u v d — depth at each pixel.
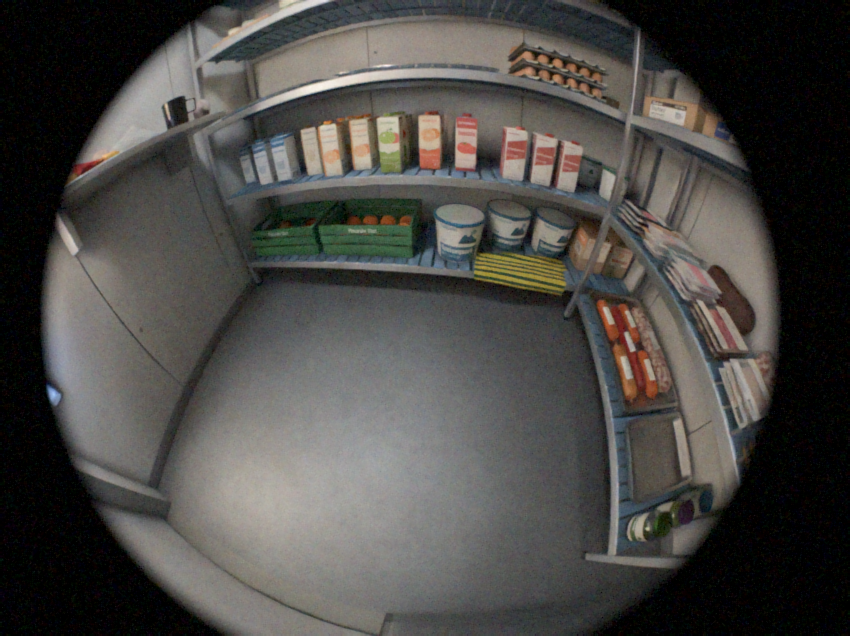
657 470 0.384
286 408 0.801
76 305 0.242
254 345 0.992
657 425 0.482
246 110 0.558
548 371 0.865
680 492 0.297
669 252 0.378
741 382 0.135
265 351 0.970
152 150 0.326
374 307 1.119
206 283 0.893
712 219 0.340
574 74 0.378
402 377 0.887
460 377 0.878
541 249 1.059
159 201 0.525
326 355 0.956
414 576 0.425
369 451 0.709
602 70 0.328
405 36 0.566
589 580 0.300
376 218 1.205
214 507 0.498
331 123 0.663
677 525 0.194
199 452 0.633
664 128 0.247
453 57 0.630
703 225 0.393
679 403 0.501
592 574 0.313
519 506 0.554
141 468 0.421
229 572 0.336
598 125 0.679
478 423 0.759
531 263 1.027
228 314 1.063
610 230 0.945
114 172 0.229
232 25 0.342
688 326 0.296
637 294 0.844
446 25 0.501
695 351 0.266
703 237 0.404
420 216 1.169
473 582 0.396
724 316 0.242
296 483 0.621
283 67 0.664
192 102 0.456
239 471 0.617
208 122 0.439
